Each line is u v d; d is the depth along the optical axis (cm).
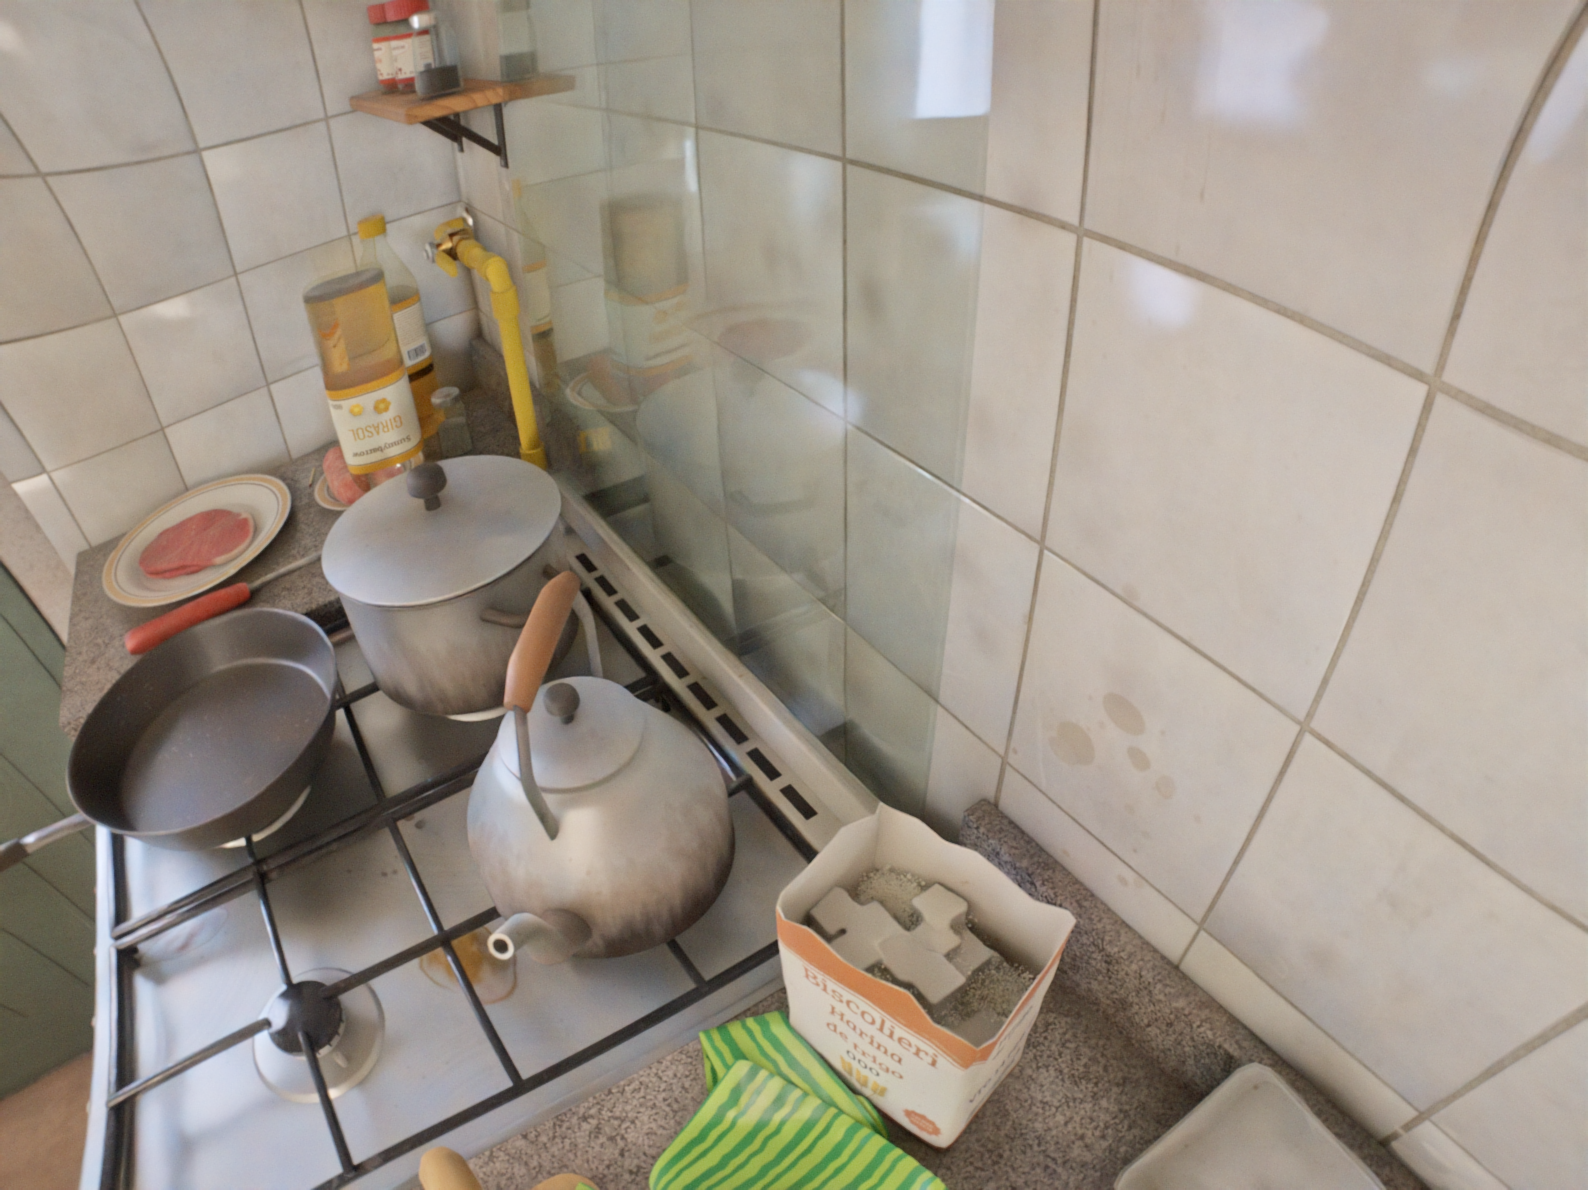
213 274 86.1
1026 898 38.2
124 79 71.9
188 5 72.0
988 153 34.6
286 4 76.5
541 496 70.5
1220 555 33.4
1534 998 26.5
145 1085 43.5
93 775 58.7
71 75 69.8
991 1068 38.1
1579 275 18.6
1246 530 31.8
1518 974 26.7
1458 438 23.1
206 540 86.6
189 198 80.3
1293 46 22.1
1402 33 19.6
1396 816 29.7
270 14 76.1
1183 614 36.2
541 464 94.7
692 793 53.8
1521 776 24.6
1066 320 35.3
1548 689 23.0
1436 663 26.4
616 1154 43.0
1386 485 26.0
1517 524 22.3
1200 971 43.1
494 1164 41.9
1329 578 29.3
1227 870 39.1
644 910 50.9
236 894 55.9
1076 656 42.9
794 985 41.2
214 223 83.3
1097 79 28.6
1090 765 45.1
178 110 75.5
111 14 69.4
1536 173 18.5
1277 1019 39.0
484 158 87.6
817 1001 40.3
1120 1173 37.9
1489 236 20.0
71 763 57.2
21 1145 114.7
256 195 84.8
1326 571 29.4
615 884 49.8
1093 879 48.4
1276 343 27.6
